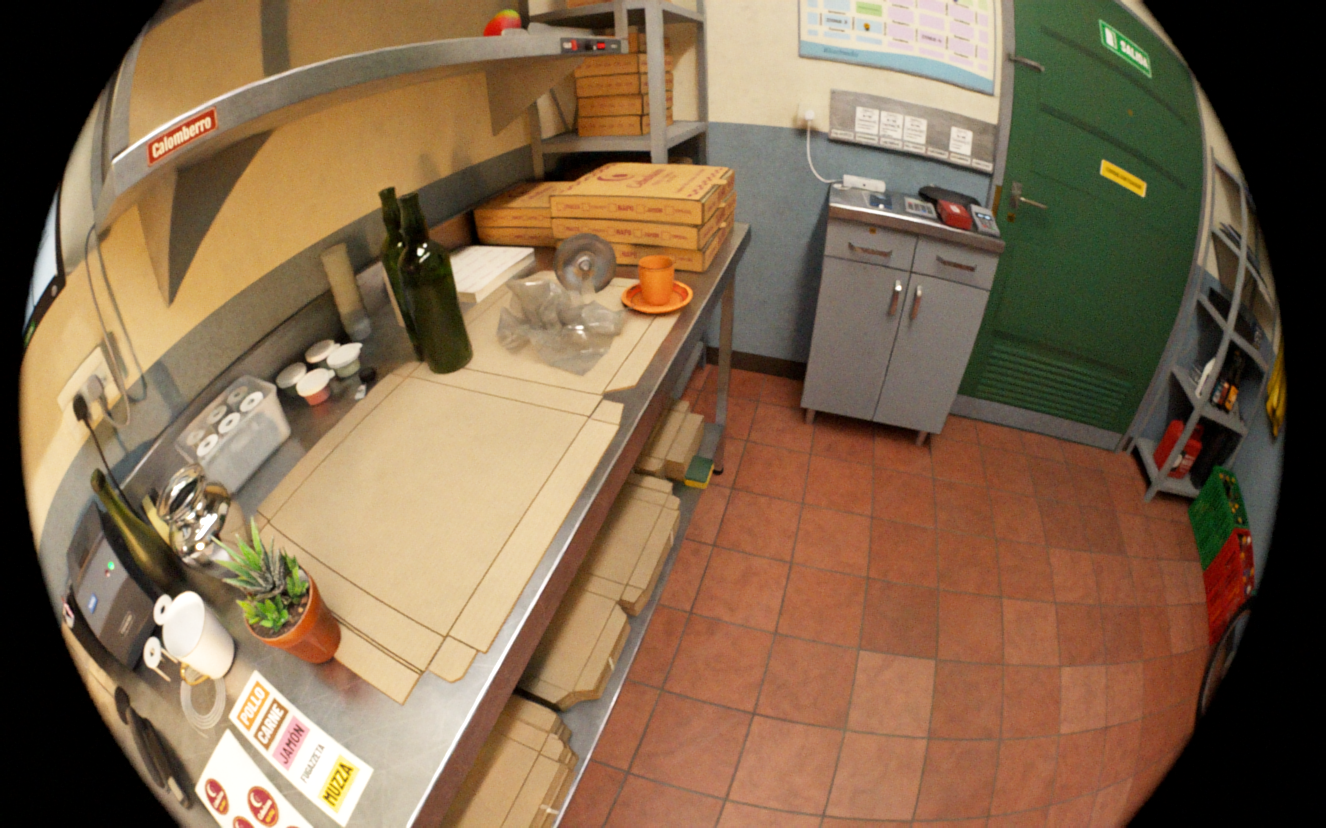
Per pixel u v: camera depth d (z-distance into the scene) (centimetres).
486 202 115.5
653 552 113.6
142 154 18.1
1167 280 107.7
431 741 31.1
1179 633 80.8
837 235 138.9
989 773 79.0
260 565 31.7
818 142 151.1
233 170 52.4
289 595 32.2
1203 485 116.7
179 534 33.7
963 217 118.8
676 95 156.9
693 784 93.5
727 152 165.4
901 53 118.1
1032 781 70.9
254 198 58.9
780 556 146.5
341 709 32.0
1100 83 81.9
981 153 128.1
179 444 50.6
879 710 103.2
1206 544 97.5
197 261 51.1
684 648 124.4
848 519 155.6
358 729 30.8
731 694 112.7
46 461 20.1
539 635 44.4
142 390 44.2
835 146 149.7
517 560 46.1
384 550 46.5
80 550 23.4
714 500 166.0
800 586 137.4
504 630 40.3
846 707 105.7
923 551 141.9
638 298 86.5
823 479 170.4
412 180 95.9
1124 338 133.2
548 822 66.6
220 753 23.2
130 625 26.9
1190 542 109.9
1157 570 108.6
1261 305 59.7
